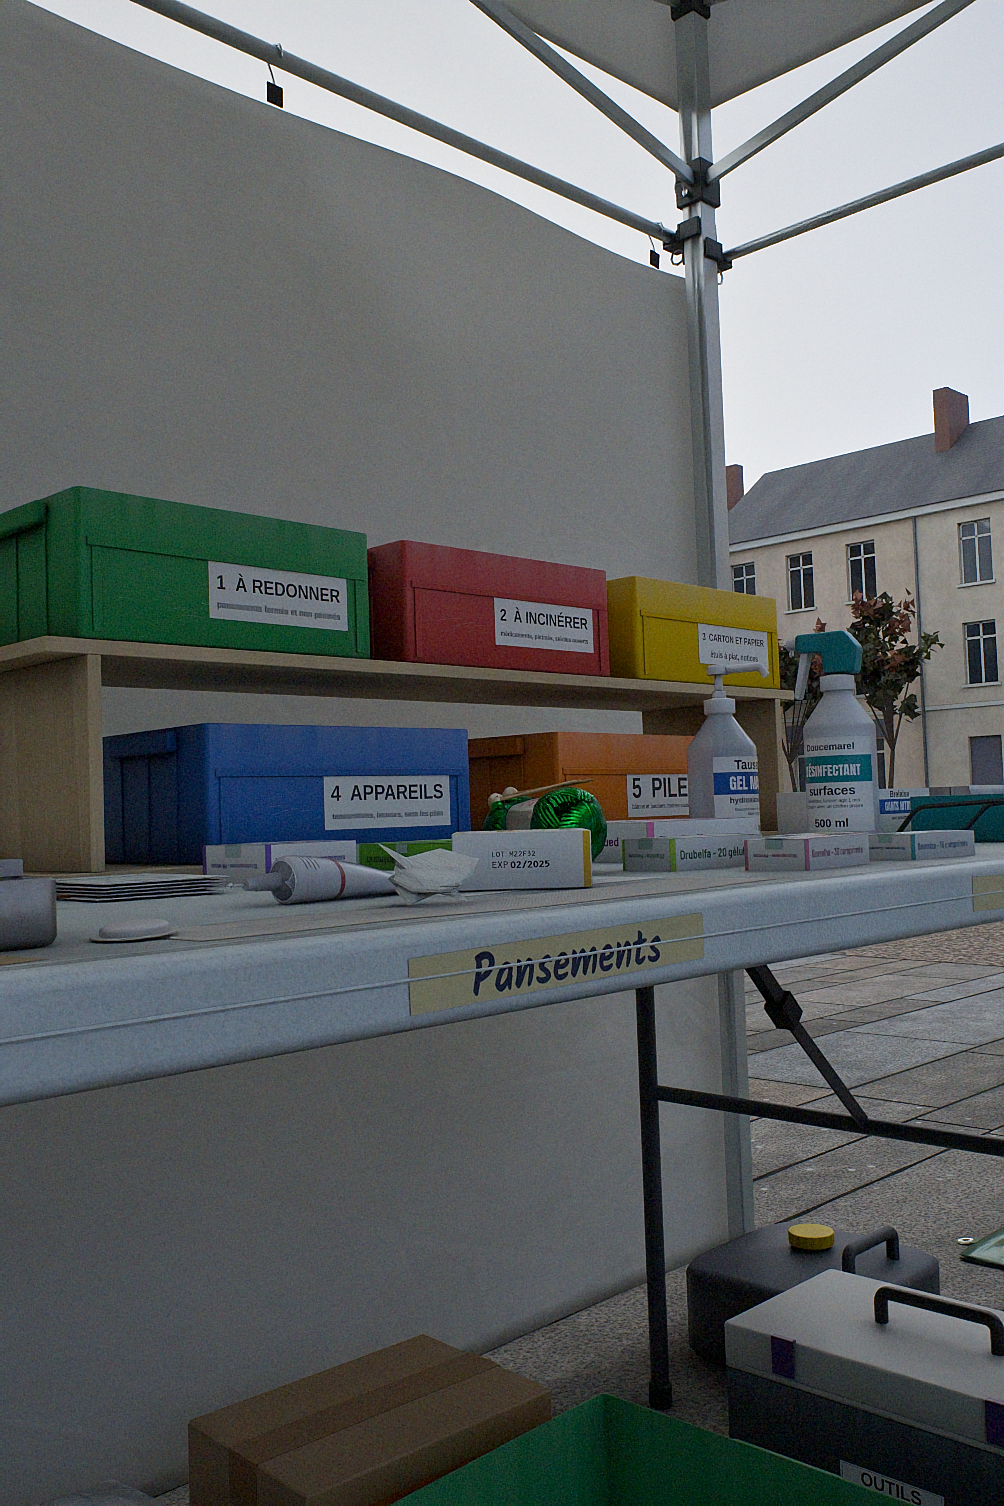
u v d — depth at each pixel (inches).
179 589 43.25
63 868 41.70
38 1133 53.50
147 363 59.12
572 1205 75.40
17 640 43.23
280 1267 60.78
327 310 66.82
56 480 55.72
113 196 58.47
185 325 60.62
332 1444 49.18
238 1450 48.93
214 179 62.18
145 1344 56.10
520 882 31.79
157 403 59.34
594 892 29.98
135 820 47.57
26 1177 53.06
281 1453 48.58
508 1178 72.07
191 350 60.74
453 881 27.03
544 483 78.73
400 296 71.38
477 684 54.74
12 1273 52.45
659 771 60.77
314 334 65.87
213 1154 58.83
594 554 80.99
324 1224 62.60
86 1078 18.15
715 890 29.57
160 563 42.79
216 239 62.05
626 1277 77.91
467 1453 50.26
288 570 46.41
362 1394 53.29
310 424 65.19
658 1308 68.74
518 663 54.39
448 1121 69.04
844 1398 57.02
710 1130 84.22
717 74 87.70
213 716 60.25
